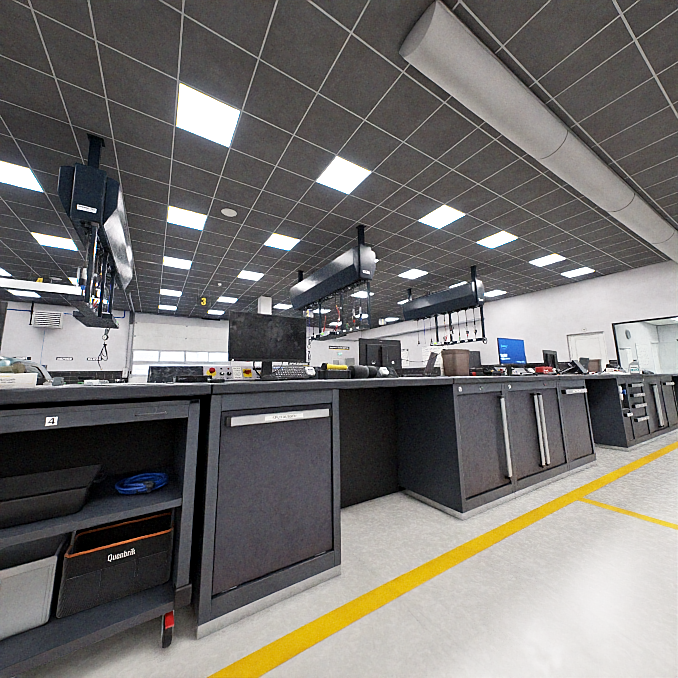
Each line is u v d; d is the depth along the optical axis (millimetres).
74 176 3310
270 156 3830
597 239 6401
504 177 4321
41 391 1024
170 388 1224
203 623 1195
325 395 1622
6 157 3857
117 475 1545
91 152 3488
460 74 2645
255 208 4989
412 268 7879
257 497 1374
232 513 1309
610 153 3921
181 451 1385
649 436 4394
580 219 5554
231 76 2832
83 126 3384
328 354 17252
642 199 4931
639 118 3408
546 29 2514
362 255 5409
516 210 5193
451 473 2173
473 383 2343
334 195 4660
